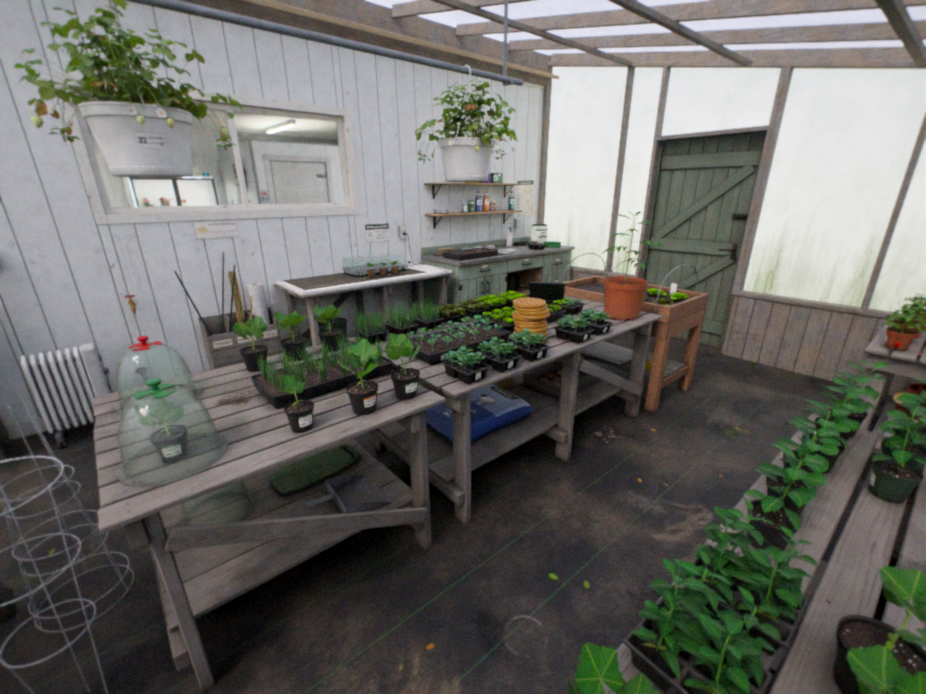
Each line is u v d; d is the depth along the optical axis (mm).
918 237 3104
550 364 3235
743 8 2415
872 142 3167
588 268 5232
